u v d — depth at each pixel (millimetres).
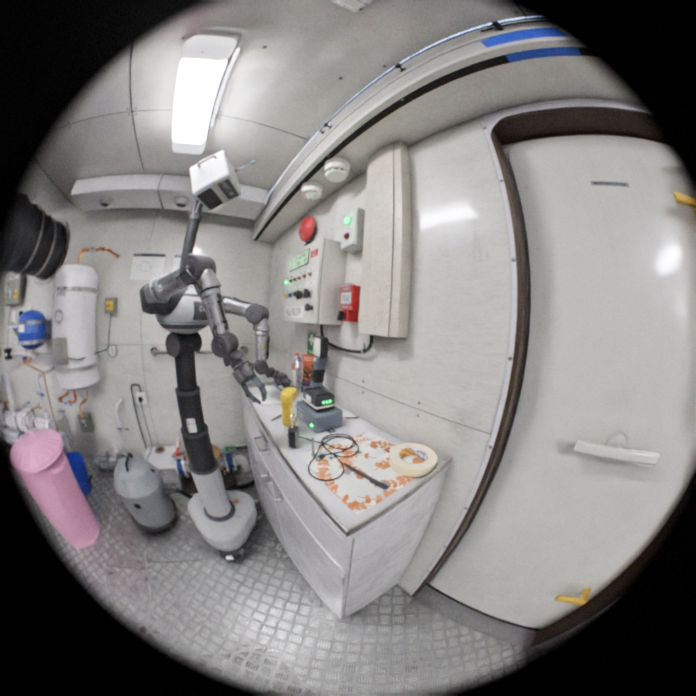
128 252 921
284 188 965
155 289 429
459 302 493
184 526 658
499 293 410
